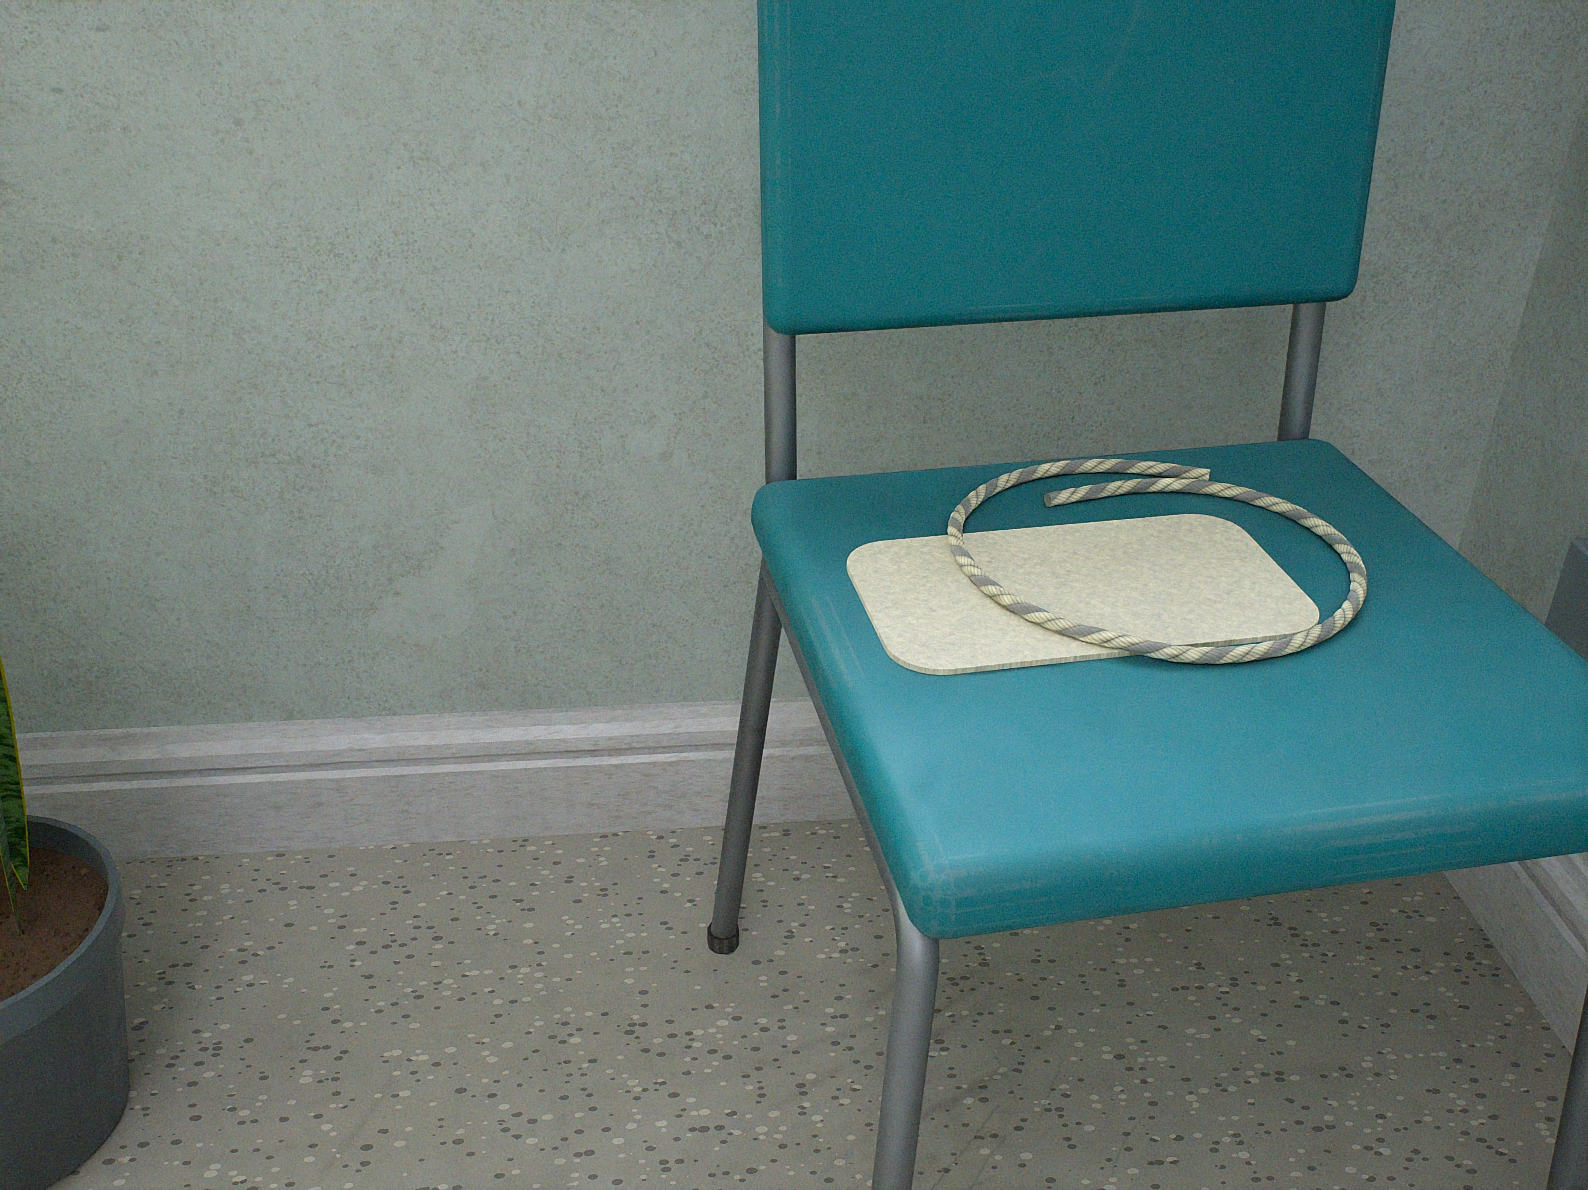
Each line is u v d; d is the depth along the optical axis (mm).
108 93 1085
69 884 1122
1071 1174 1132
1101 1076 1210
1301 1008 1277
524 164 1141
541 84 1114
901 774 778
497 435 1247
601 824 1439
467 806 1411
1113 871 731
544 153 1138
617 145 1141
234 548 1272
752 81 1129
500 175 1143
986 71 952
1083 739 806
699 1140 1149
